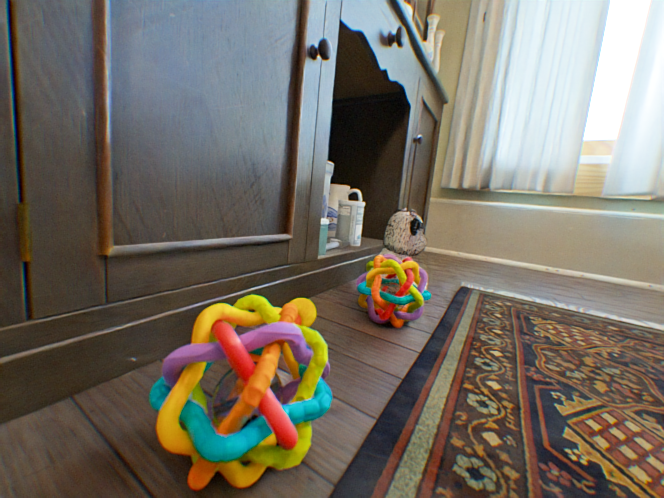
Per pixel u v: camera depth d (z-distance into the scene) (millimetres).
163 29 304
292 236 529
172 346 355
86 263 272
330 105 576
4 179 220
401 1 742
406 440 252
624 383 381
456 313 590
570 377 383
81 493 191
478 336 487
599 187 1141
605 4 1058
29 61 221
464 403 310
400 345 441
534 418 297
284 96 472
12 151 222
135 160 301
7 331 235
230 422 174
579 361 430
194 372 194
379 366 378
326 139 583
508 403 317
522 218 1286
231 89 385
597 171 1141
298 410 196
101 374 292
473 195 1404
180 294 361
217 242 389
